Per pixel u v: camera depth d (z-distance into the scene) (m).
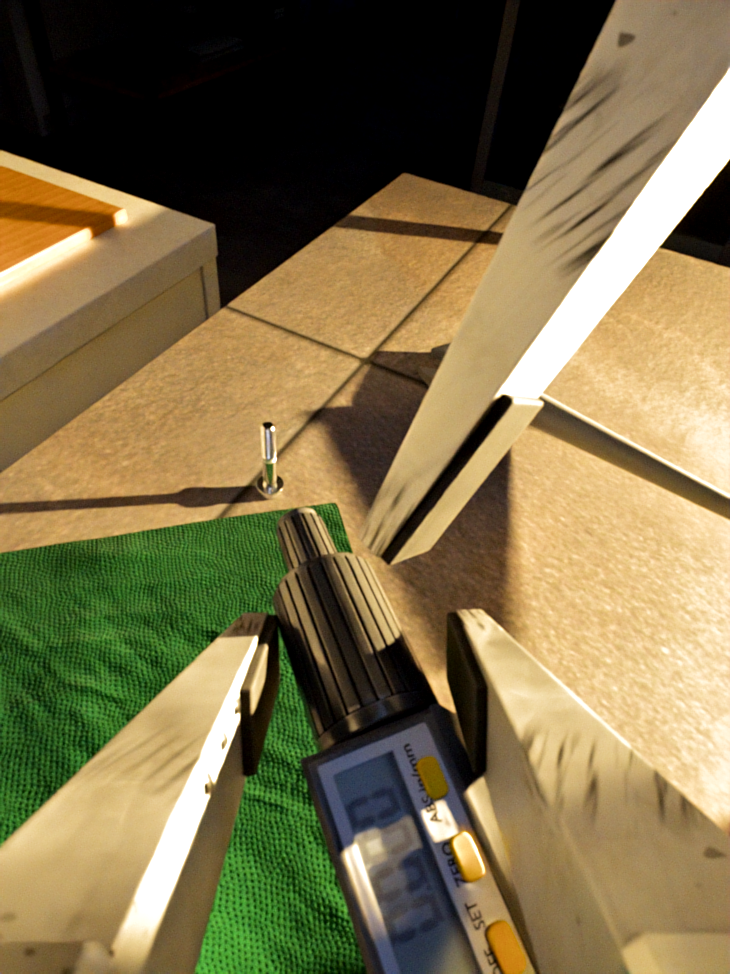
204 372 0.449
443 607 0.336
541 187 0.080
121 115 2.808
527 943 0.090
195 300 0.707
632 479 0.411
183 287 0.680
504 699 0.089
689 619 0.343
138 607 0.320
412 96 3.286
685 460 0.427
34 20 2.326
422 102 3.237
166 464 0.388
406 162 2.717
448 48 3.931
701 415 0.461
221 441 0.405
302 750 0.280
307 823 0.261
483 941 0.090
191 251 0.659
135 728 0.082
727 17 0.068
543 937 0.069
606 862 0.057
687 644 0.333
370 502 0.380
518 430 0.100
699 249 1.836
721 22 0.068
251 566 0.342
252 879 0.246
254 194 2.402
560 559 0.363
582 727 0.081
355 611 0.120
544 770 0.071
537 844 0.071
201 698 0.090
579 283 0.080
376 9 4.411
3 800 0.258
